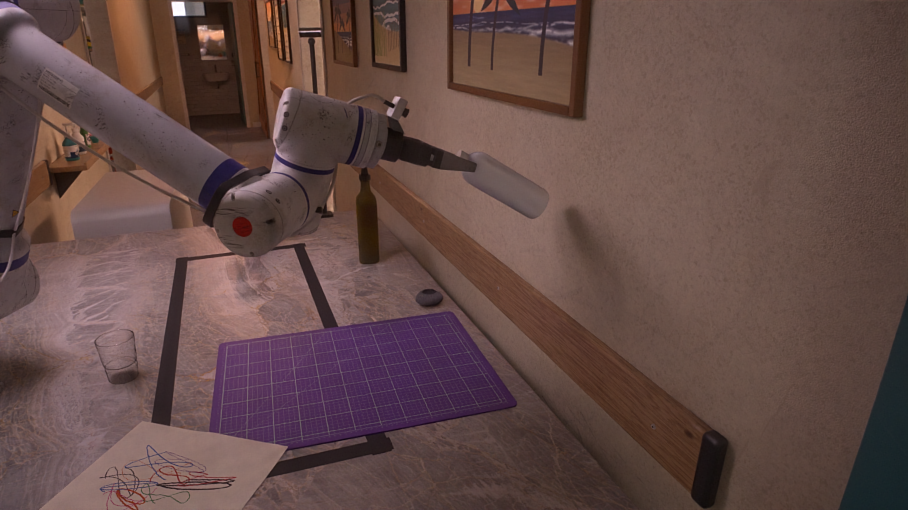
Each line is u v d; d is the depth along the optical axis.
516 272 1.412
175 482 0.967
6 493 0.937
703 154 0.800
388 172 2.443
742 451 0.801
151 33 8.118
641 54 0.891
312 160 0.922
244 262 1.918
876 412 0.551
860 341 0.620
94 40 4.897
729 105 0.747
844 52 0.595
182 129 0.844
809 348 0.681
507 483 0.969
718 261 0.800
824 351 0.663
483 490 0.954
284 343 1.406
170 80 9.573
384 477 0.983
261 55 8.822
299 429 1.098
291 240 2.122
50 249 2.041
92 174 3.711
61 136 3.120
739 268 0.767
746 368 0.777
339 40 3.012
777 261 0.709
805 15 0.630
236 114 11.986
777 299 0.716
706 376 0.850
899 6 0.538
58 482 0.964
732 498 0.829
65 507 0.911
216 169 0.829
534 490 0.953
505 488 0.958
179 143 0.825
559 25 1.075
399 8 1.941
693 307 0.858
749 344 0.767
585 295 1.134
